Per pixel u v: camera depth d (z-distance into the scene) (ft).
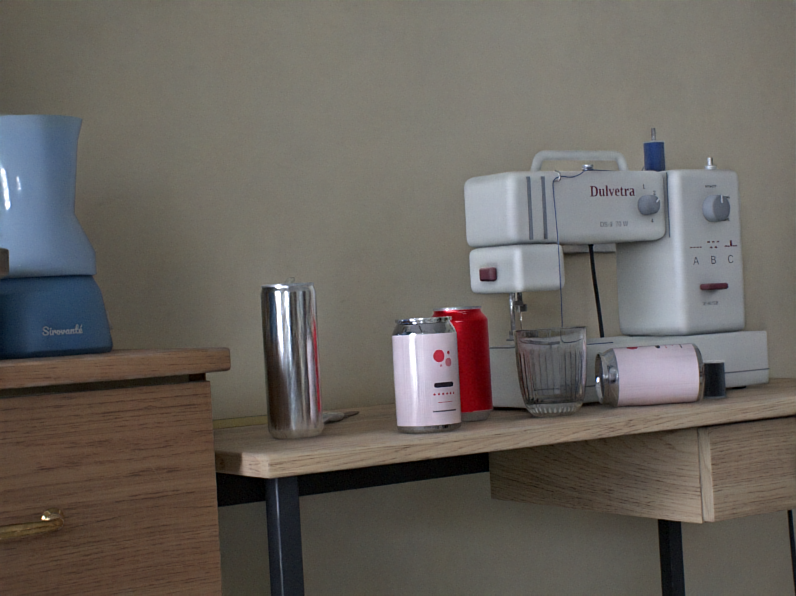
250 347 6.751
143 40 6.526
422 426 5.352
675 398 6.022
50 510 4.648
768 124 8.452
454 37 7.370
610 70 7.873
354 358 7.028
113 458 4.769
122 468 4.783
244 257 6.748
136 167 6.493
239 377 6.719
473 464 7.148
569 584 7.641
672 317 6.656
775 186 8.467
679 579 7.770
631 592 7.849
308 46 6.947
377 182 7.119
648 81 8.006
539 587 7.543
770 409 6.085
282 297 5.457
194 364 4.860
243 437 5.657
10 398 4.604
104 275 6.405
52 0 6.321
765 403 6.072
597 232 6.438
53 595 4.656
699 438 6.054
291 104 6.893
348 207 7.034
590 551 7.717
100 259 6.397
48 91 6.300
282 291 5.457
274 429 5.486
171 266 6.564
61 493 4.678
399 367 5.394
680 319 6.627
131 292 6.465
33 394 4.697
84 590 4.708
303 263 6.902
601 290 7.802
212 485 4.943
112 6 6.457
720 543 8.179
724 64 8.292
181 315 6.582
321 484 6.721
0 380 4.531
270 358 5.485
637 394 5.989
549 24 7.674
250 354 6.750
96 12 6.419
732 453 6.071
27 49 6.259
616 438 6.434
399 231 7.175
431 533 7.221
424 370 5.348
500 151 7.494
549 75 7.666
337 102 7.019
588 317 7.753
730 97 8.309
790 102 8.546
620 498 6.432
